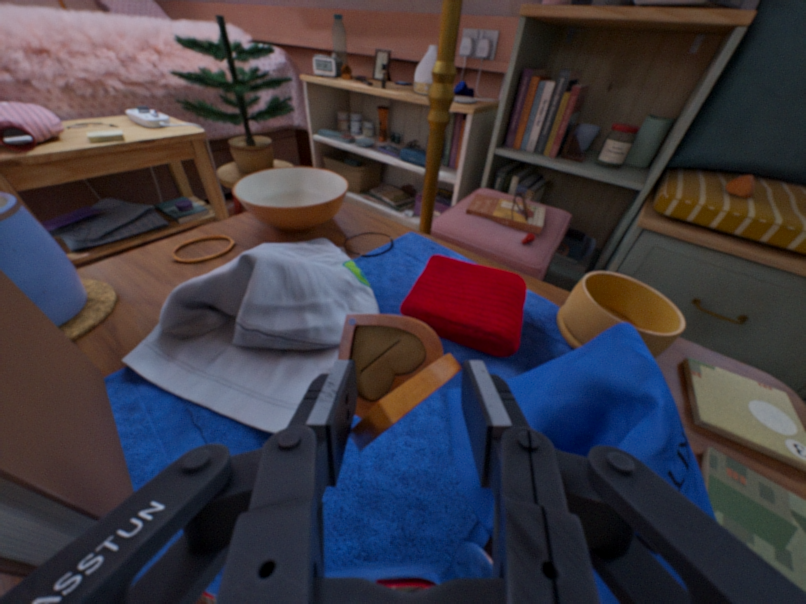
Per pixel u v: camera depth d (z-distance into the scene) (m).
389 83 1.382
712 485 0.192
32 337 0.157
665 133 0.958
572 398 0.168
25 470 0.104
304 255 0.338
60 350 0.179
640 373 0.150
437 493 0.181
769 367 0.793
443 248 0.397
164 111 1.209
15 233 0.215
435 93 0.454
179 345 0.245
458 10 0.400
